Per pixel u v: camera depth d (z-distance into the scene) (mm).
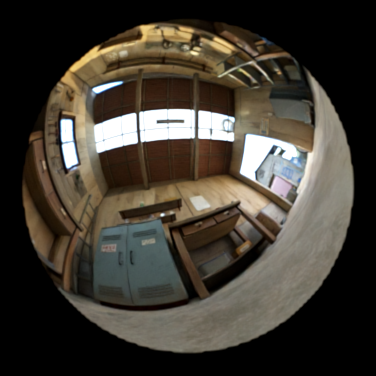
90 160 1454
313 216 107
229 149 2970
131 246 652
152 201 1959
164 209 1713
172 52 479
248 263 776
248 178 2532
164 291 356
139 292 310
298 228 204
